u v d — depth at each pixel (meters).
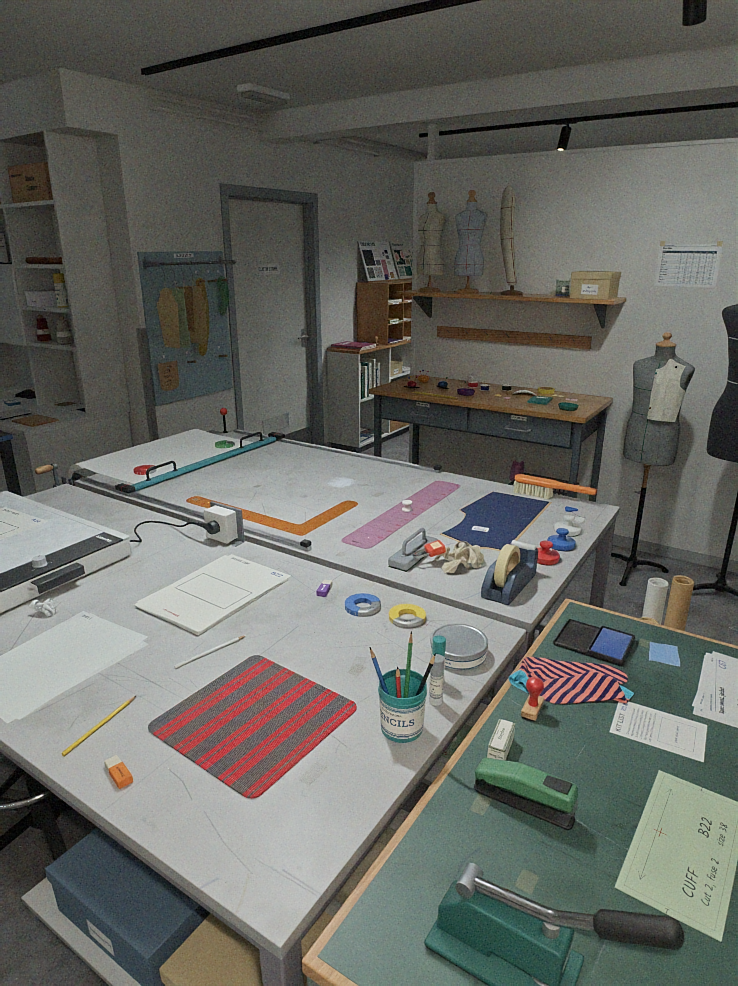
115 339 3.972
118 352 4.008
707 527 3.561
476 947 0.746
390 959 0.752
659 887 0.834
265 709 1.136
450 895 0.767
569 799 0.899
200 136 3.967
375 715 1.127
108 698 1.169
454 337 4.052
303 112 4.126
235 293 4.577
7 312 4.047
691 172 3.112
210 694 1.174
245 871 0.840
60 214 3.528
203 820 0.917
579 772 1.026
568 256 3.548
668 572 3.552
